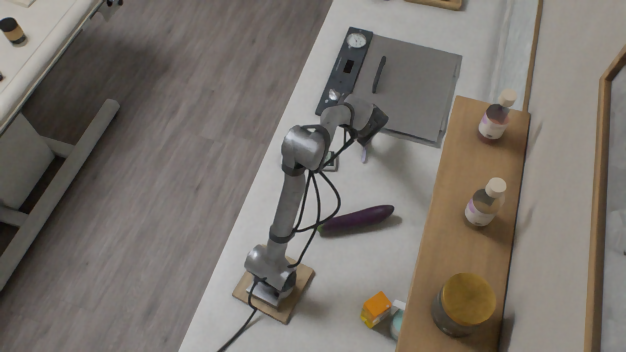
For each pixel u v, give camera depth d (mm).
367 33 1707
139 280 2175
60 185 2323
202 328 1233
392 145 1501
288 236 1105
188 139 2539
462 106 1024
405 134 1516
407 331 801
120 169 2450
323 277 1299
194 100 2662
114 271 2195
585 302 537
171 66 2778
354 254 1330
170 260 2221
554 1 1101
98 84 2712
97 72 2754
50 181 2415
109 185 2406
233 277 1297
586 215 600
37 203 2276
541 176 827
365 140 1345
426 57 1653
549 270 670
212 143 2528
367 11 1782
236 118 2605
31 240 2223
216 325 1237
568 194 680
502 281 843
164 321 2089
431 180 1443
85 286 2161
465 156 965
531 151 935
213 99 2666
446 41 1712
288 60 2805
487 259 862
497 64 1575
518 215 899
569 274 600
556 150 787
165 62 2793
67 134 2550
